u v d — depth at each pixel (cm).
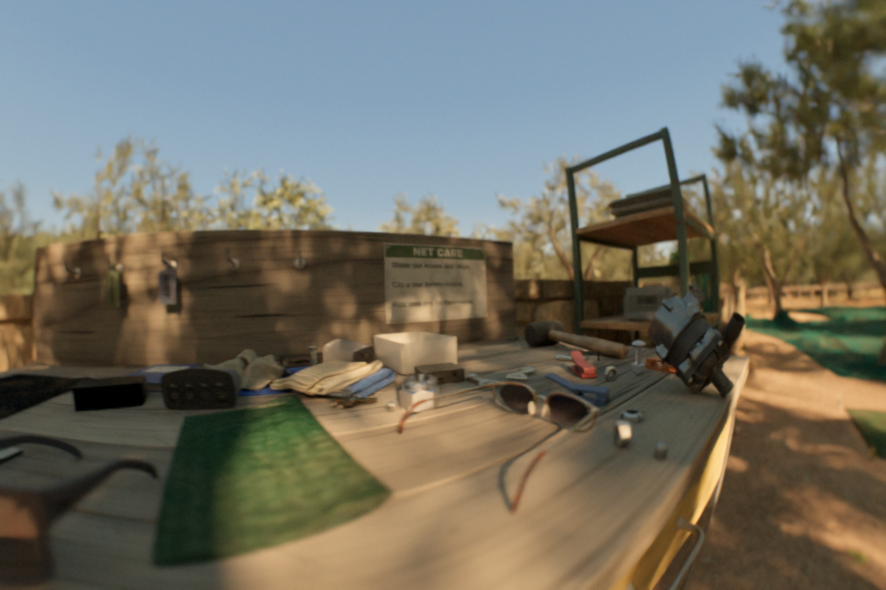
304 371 42.6
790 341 308.1
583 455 21.6
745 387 208.6
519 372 47.3
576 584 9.8
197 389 31.3
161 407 29.2
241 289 63.2
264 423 29.6
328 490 17.1
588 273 912.2
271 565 10.9
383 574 11.6
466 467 21.9
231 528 12.6
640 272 142.8
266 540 12.4
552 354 65.2
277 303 67.3
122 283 47.5
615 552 11.0
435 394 36.1
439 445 26.0
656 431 22.7
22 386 16.2
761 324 527.5
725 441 33.8
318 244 72.2
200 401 31.4
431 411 35.1
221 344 60.5
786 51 134.6
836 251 444.4
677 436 20.7
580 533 13.1
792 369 197.9
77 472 10.0
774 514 59.0
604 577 10.3
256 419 29.6
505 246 100.0
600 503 15.3
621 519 13.3
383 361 61.5
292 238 69.2
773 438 110.6
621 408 29.8
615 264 784.1
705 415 22.7
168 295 51.8
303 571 11.1
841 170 141.7
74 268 38.6
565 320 122.1
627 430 21.3
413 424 31.1
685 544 76.8
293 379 40.3
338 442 24.9
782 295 2106.3
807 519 42.1
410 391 35.2
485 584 10.8
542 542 13.1
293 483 18.8
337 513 15.0
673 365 31.3
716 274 103.1
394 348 55.8
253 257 64.6
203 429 24.9
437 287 87.4
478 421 31.2
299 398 36.3
